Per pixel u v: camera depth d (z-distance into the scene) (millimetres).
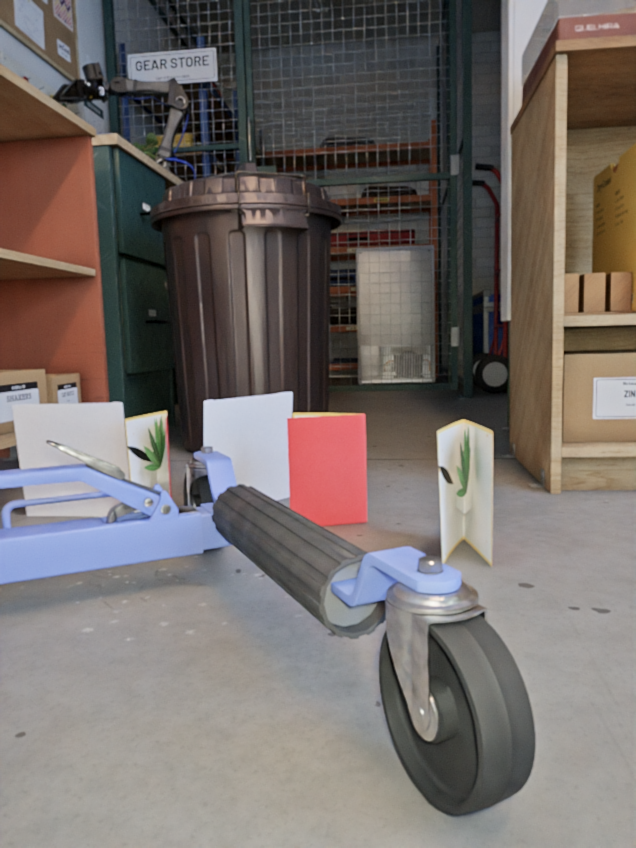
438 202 5172
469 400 3152
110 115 3322
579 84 1321
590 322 1245
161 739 517
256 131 5309
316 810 434
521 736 385
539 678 592
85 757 497
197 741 513
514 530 1043
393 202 4823
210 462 901
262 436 1233
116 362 2013
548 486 1290
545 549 947
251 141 3265
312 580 552
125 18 3560
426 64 5101
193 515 822
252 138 3263
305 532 620
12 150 1762
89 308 1792
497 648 405
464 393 3297
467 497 936
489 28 4967
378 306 4231
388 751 494
